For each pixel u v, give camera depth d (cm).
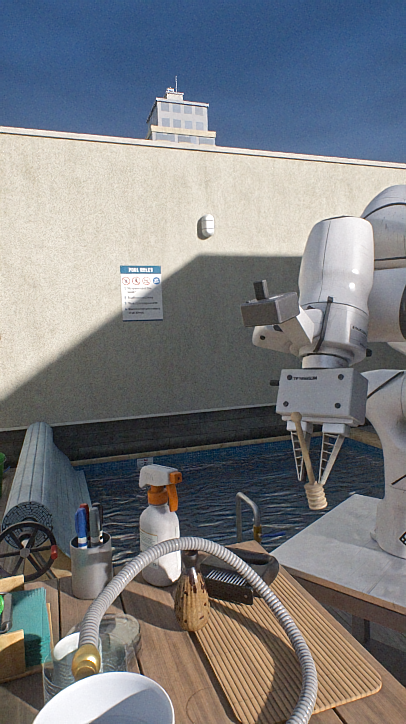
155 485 77.6
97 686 35.5
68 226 429.3
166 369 464.6
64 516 269.6
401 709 50.6
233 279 482.8
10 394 420.1
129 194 445.4
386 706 51.0
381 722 49.0
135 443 460.9
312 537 107.8
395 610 81.1
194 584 63.6
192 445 479.8
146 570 78.2
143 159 448.1
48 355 428.8
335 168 514.8
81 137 427.4
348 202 521.9
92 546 74.9
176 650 61.5
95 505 76.6
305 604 69.7
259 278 491.9
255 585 65.2
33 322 423.5
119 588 53.0
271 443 504.4
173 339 465.5
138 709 35.2
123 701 35.6
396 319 57.0
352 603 86.6
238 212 481.2
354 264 53.0
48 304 426.8
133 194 446.6
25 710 52.5
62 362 433.0
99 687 35.5
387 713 50.1
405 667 114.6
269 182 490.6
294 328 48.3
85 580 73.6
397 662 116.4
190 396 473.8
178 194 460.4
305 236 506.9
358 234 54.3
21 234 417.0
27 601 67.2
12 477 396.5
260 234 490.0
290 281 503.6
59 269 428.5
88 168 432.5
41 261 423.3
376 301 57.8
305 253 56.8
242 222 483.1
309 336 49.0
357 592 85.6
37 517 218.0
